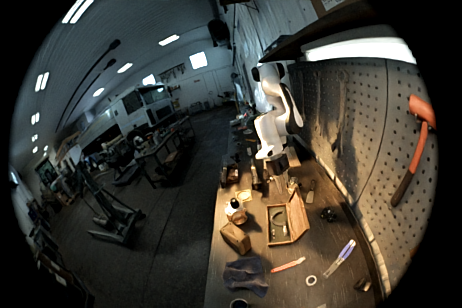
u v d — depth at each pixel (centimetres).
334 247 34.8
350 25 7.4
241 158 118.5
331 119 49.8
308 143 84.6
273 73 54.3
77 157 797.5
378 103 18.2
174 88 874.3
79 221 214.0
